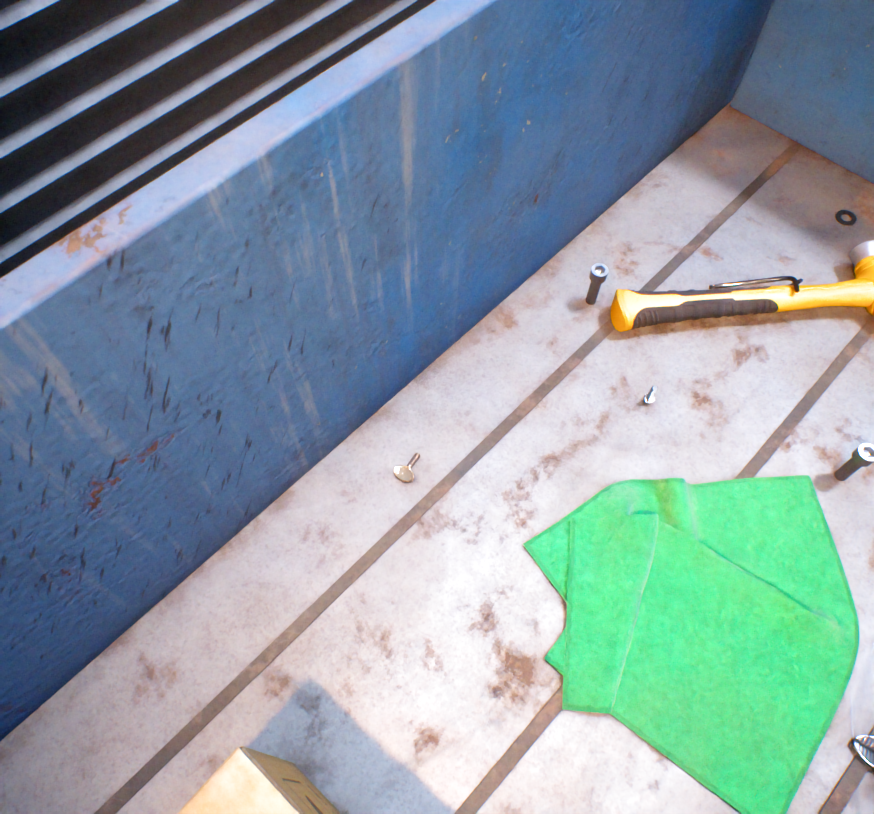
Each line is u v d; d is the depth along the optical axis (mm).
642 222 853
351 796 572
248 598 648
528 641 626
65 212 1172
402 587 650
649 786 572
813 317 784
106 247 375
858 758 578
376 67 441
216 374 507
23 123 1040
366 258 555
